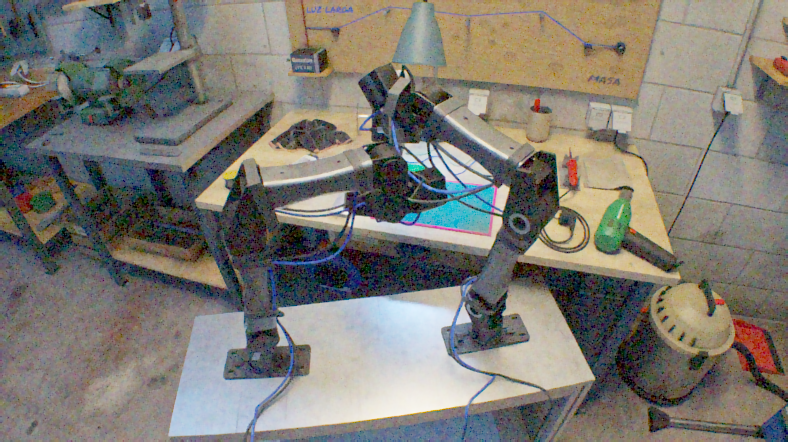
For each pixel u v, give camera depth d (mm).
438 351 886
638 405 1398
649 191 1126
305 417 776
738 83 1105
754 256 1447
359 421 770
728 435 1254
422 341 908
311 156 1295
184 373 852
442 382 828
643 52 1134
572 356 857
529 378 823
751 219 1360
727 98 1086
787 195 1255
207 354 891
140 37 1621
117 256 1875
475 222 1041
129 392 1502
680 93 1189
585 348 1612
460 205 1098
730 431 1244
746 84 1097
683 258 1560
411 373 847
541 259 946
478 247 977
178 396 808
